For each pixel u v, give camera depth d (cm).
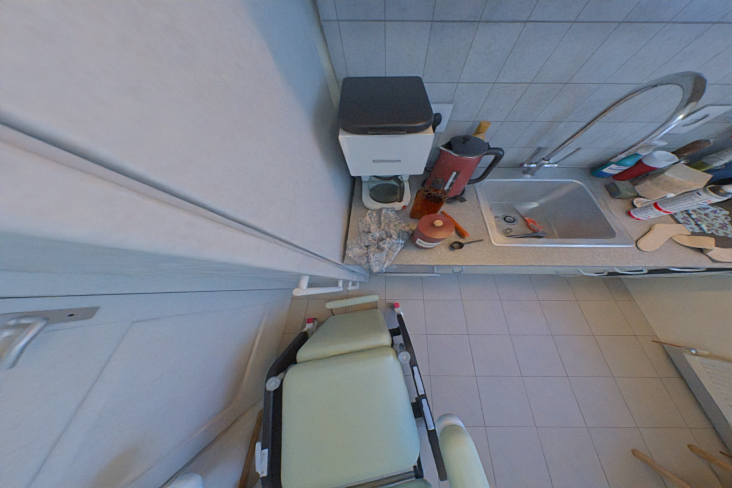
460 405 100.8
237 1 16.0
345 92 31.6
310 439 56.8
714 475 88.4
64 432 38.6
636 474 88.5
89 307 40.9
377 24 31.7
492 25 31.8
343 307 125.7
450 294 130.2
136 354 49.2
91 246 9.3
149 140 10.2
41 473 36.1
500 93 43.0
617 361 110.9
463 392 103.5
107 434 44.2
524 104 45.5
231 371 79.3
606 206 59.4
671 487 86.5
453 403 101.2
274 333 108.9
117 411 45.8
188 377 62.1
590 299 128.8
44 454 35.9
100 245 9.1
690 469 89.3
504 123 50.9
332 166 43.7
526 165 61.3
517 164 68.0
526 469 89.2
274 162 21.5
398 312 108.3
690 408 100.4
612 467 89.6
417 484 53.0
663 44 34.1
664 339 114.6
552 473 88.6
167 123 11.1
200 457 64.7
